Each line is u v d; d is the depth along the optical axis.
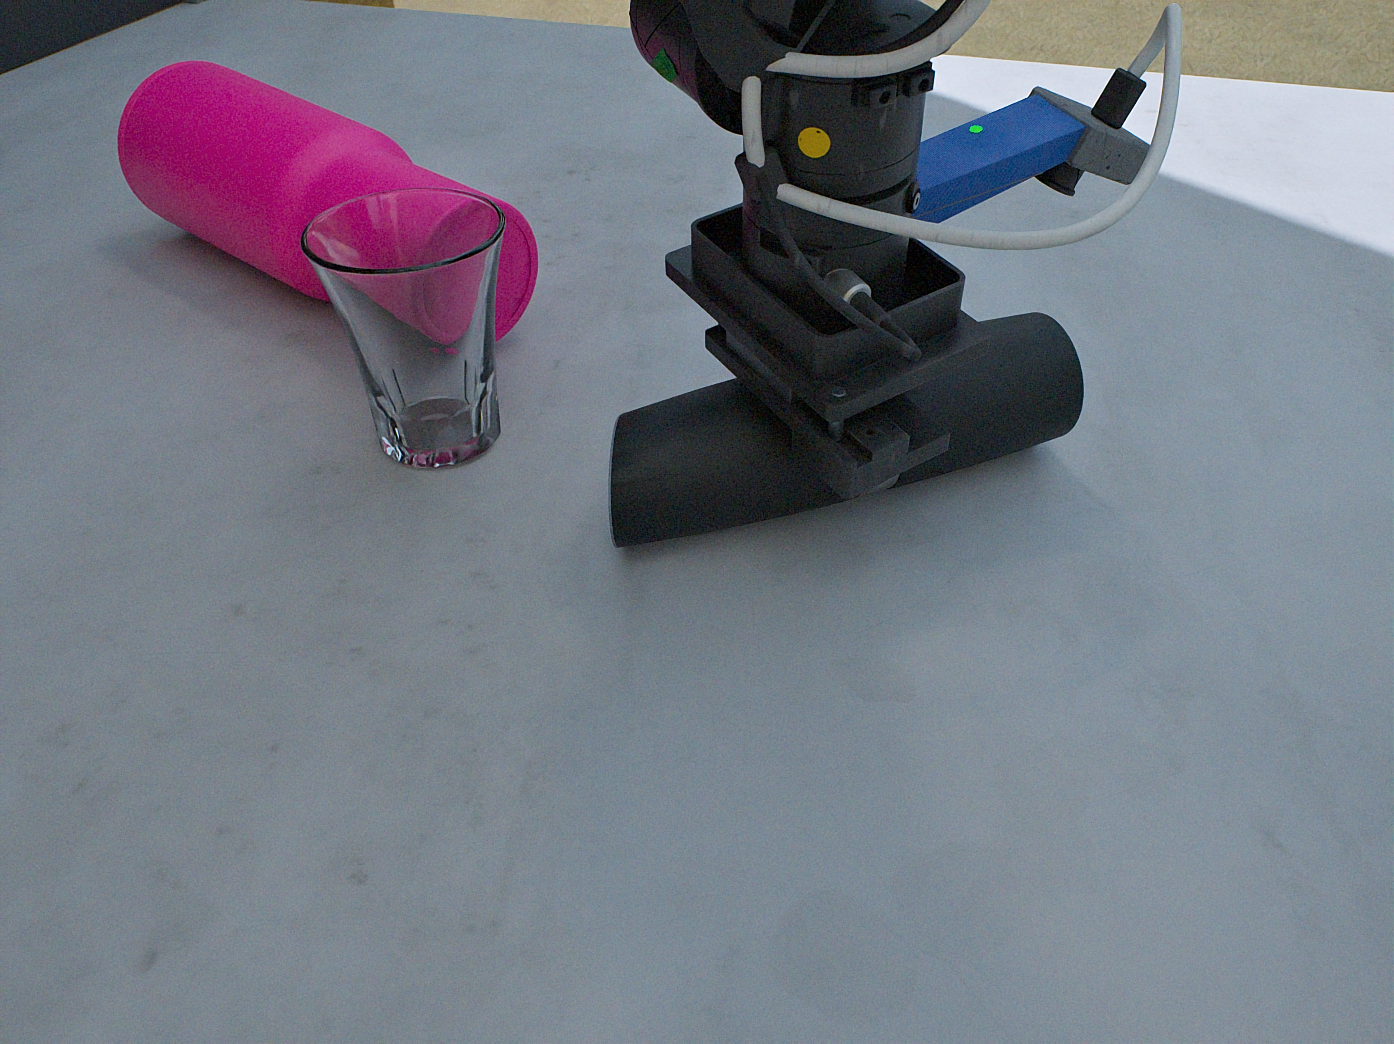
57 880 0.363
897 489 0.508
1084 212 0.724
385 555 0.482
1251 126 0.830
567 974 0.334
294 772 0.394
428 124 0.871
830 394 0.403
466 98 0.914
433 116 0.884
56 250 0.716
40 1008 0.330
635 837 0.370
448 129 0.862
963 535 0.483
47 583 0.473
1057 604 0.449
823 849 0.365
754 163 0.372
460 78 0.952
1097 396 0.562
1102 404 0.557
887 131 0.371
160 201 0.674
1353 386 0.564
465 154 0.823
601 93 0.915
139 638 0.447
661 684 0.421
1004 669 0.423
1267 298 0.634
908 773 0.387
